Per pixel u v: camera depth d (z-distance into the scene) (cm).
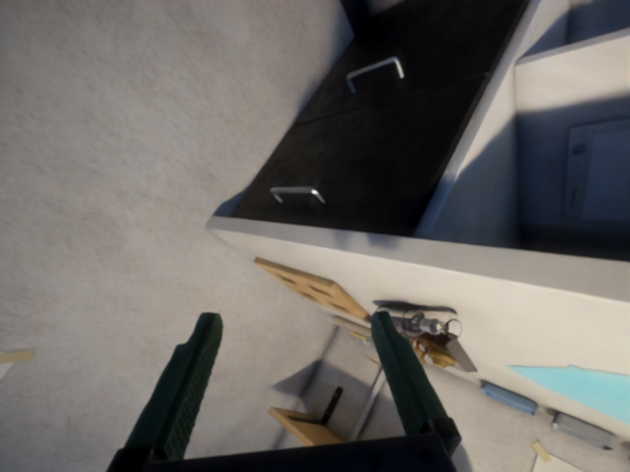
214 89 62.3
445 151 38.1
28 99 43.8
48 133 46.1
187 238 65.3
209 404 79.6
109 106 50.6
